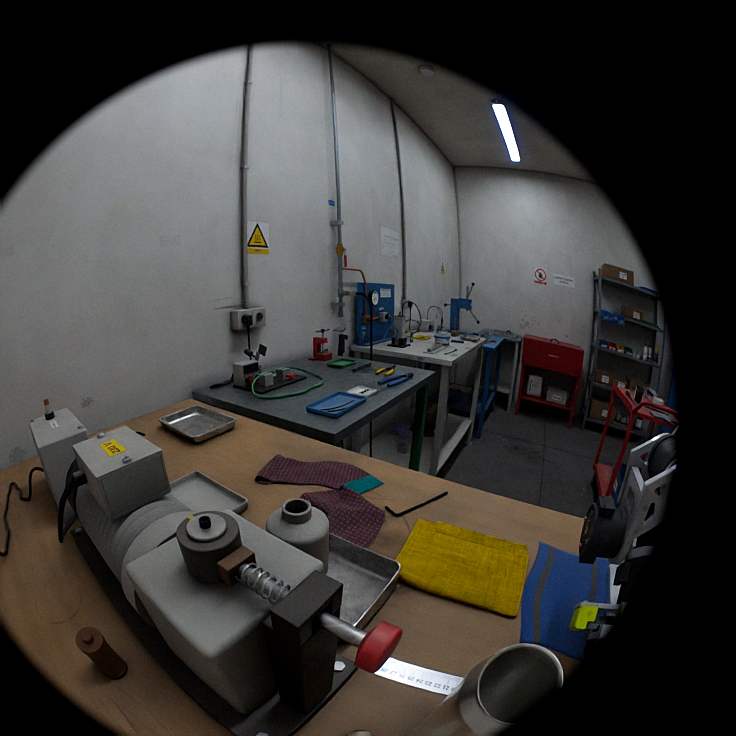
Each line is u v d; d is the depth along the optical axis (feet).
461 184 10.274
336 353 6.028
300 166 4.213
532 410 11.113
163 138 2.494
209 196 3.270
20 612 0.830
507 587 1.087
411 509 1.693
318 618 0.523
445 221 9.796
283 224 4.309
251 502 1.817
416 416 4.630
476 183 9.853
